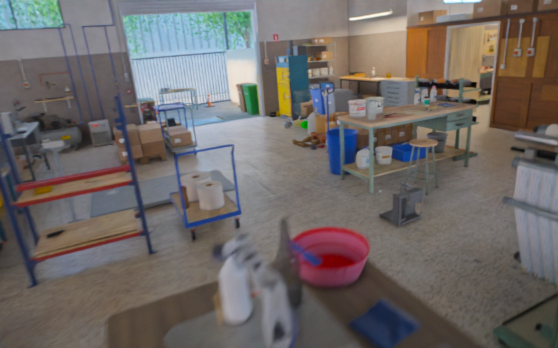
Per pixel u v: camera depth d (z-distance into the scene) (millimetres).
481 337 2277
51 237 3356
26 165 6077
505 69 6786
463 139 6612
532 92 6450
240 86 10899
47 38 7730
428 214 3917
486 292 2668
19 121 6270
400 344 1175
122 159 6404
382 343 1175
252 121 9788
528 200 1828
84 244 3268
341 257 1672
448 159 5605
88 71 8213
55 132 7863
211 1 8879
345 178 5151
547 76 6178
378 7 9472
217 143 7708
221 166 6130
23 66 7678
